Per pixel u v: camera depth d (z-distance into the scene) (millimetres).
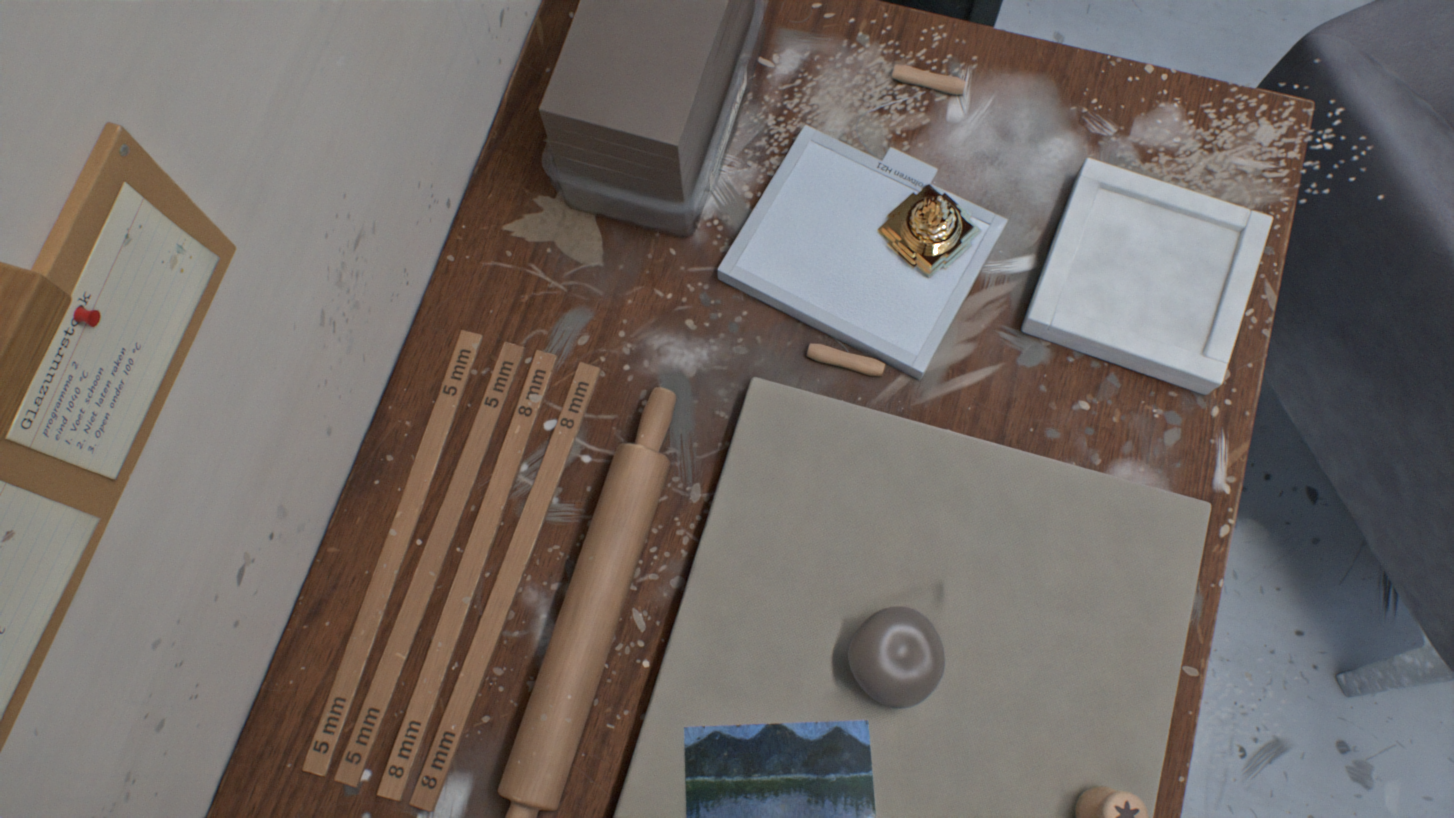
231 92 755
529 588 1044
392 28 939
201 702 944
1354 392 1420
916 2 1291
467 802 993
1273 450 1879
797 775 960
